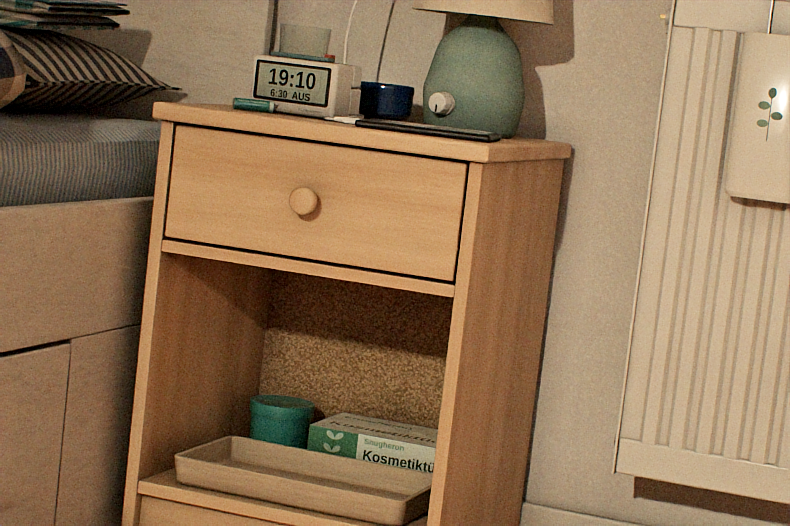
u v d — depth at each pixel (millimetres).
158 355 2305
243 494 2274
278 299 2595
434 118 2336
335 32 2571
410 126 2180
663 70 2286
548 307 2495
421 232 2156
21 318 2069
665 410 2318
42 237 2087
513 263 2300
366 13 2554
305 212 2171
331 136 2173
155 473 2345
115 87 2453
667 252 2300
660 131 2298
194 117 2230
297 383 2593
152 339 2284
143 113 2631
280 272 2591
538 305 2438
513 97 2328
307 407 2506
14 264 2039
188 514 2298
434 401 2528
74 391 2206
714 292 2287
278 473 2398
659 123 2294
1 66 1988
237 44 2576
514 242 2291
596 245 2468
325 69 2265
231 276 2473
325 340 2575
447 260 2148
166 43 2612
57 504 2207
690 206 2291
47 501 2181
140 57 2627
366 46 2558
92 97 2436
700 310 2291
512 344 2349
